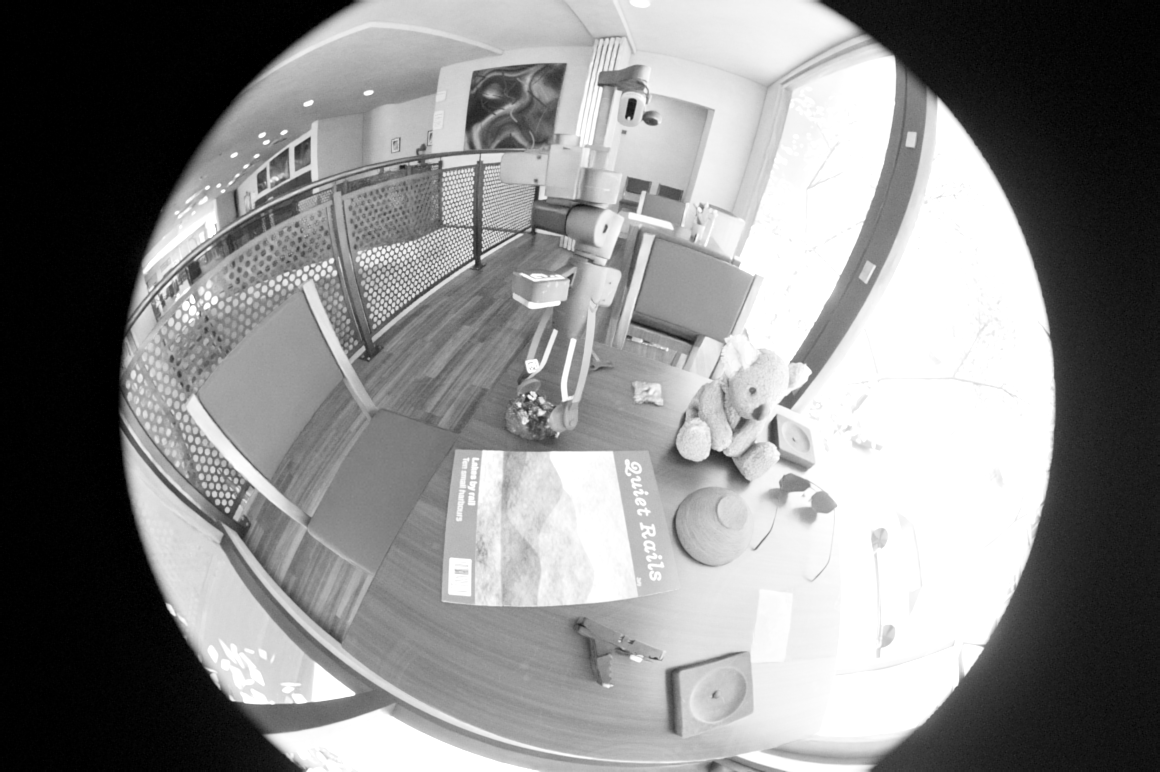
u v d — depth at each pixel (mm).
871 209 622
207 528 353
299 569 649
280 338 374
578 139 607
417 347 1614
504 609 268
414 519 317
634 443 456
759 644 251
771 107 1389
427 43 869
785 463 470
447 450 674
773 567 332
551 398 494
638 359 602
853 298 821
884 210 543
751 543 358
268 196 3259
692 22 650
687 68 1491
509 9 618
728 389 426
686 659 243
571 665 232
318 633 478
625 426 477
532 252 2869
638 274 906
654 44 1214
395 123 3219
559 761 362
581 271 321
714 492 366
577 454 421
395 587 252
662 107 2815
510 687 203
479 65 1673
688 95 1767
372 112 2878
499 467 387
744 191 2273
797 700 173
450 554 295
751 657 238
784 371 350
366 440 641
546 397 494
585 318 349
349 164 3544
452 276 4147
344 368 589
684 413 517
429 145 3687
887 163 419
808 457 460
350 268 1102
